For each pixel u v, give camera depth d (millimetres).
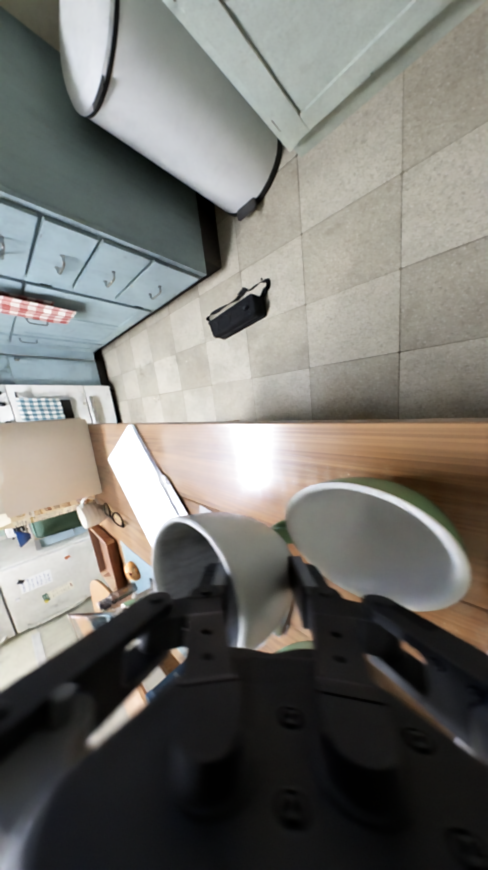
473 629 163
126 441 494
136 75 585
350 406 907
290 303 971
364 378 852
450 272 649
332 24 516
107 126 684
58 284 1072
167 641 88
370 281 774
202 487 351
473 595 159
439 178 624
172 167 804
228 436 286
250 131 768
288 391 1072
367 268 772
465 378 678
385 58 569
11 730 50
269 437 244
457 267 639
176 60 594
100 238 834
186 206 1013
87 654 68
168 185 953
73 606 2118
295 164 842
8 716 52
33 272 973
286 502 249
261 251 1004
